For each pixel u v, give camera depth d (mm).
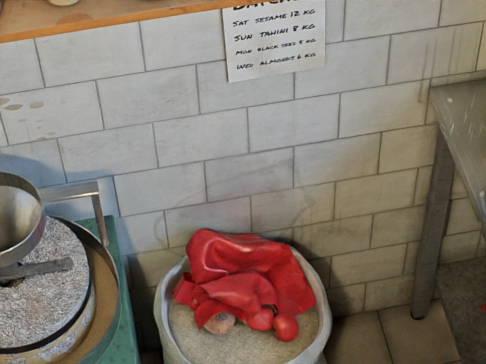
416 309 3052
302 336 2559
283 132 2472
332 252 2862
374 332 3077
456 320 2860
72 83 2241
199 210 2628
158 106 2337
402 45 2331
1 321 2106
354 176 2639
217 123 2411
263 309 2538
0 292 2147
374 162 2613
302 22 2221
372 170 2635
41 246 2212
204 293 2542
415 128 2546
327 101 2421
